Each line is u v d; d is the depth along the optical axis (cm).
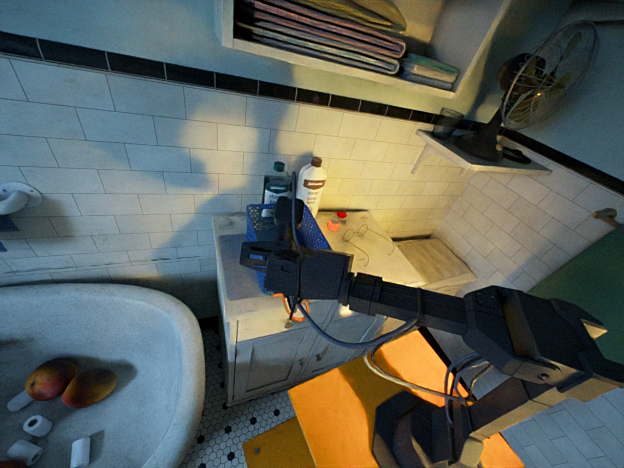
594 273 81.9
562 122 95.8
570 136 94.1
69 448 84.1
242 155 79.9
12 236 73.2
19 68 51.6
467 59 65.1
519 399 32.2
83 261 86.5
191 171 77.9
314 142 85.3
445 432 45.3
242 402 118.1
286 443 109.7
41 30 49.2
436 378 66.3
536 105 76.4
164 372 99.2
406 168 108.3
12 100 54.3
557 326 26.3
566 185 96.2
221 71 63.3
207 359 128.0
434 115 93.1
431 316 28.1
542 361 23.5
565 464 103.0
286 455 106.7
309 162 90.0
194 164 76.7
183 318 83.4
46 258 81.2
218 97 66.9
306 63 51.9
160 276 102.9
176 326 81.9
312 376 125.3
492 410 36.4
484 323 26.6
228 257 75.0
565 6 82.4
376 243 97.8
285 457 106.2
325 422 53.2
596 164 88.6
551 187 100.3
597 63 86.5
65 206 72.5
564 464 103.3
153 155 71.2
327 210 109.5
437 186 123.9
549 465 108.0
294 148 84.3
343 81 74.9
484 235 125.4
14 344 86.4
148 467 56.9
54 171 65.8
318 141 85.5
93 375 90.6
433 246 137.1
